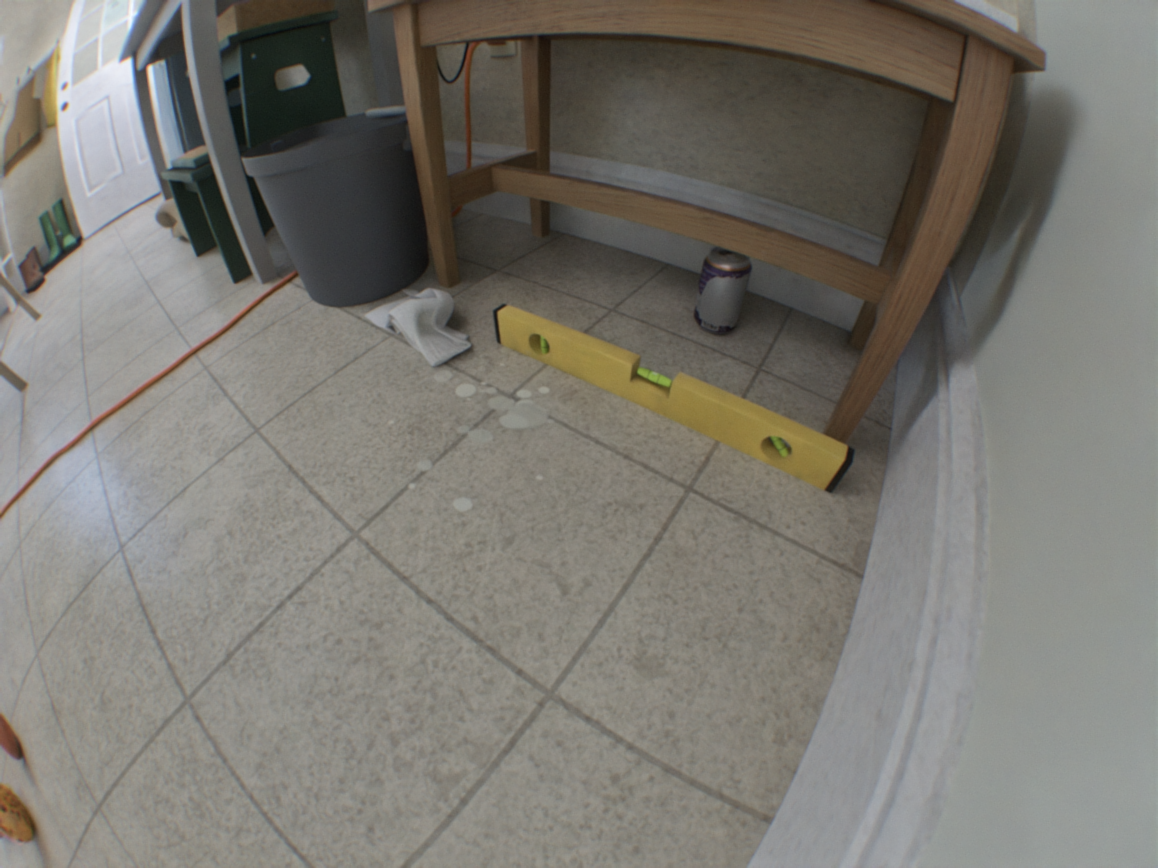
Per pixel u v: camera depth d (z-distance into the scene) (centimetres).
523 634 32.8
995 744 10.6
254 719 25.4
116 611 28.7
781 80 48.2
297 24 55.2
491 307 65.2
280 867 17.3
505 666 30.9
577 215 81.1
